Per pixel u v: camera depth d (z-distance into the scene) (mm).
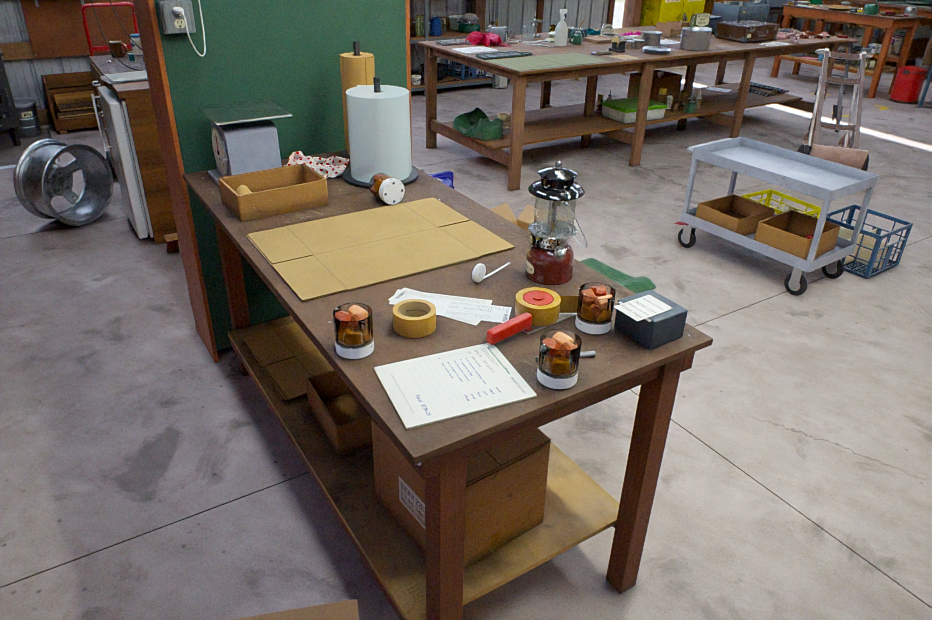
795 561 2143
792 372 3061
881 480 2468
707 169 5599
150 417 2691
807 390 2944
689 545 2192
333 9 2655
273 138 2400
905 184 5391
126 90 3667
